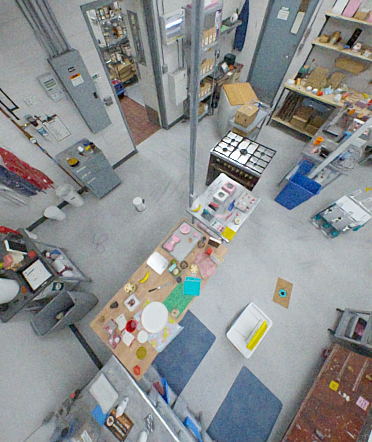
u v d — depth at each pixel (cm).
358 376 157.9
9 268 172.5
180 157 365.7
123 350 145.0
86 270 263.2
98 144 291.6
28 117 194.5
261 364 211.2
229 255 271.5
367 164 352.3
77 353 197.5
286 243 279.4
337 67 313.6
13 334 158.5
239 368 209.7
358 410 139.3
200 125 411.2
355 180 334.5
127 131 320.8
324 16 283.4
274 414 190.4
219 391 200.6
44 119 214.2
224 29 319.5
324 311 235.9
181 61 317.6
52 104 211.2
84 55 206.0
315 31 301.1
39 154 233.4
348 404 147.4
